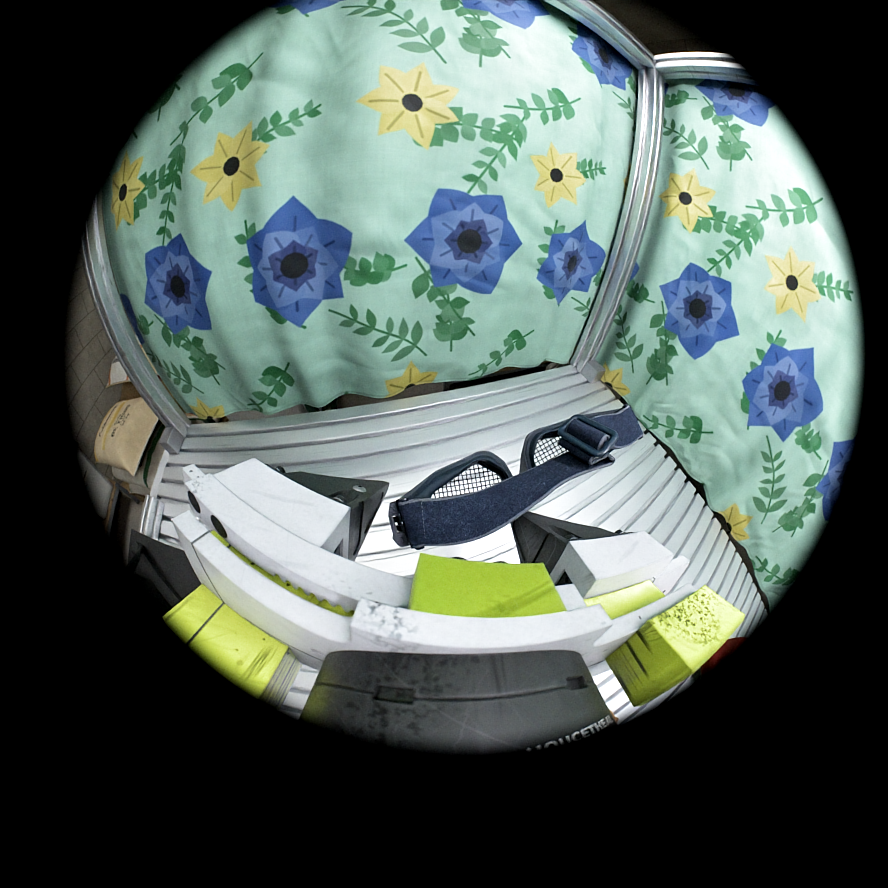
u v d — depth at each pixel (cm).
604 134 20.9
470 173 21.8
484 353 40.4
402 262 26.3
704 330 22.8
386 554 18.3
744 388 16.6
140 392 10.4
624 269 33.0
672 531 17.9
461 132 18.1
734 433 17.4
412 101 13.9
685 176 17.6
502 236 28.0
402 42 7.5
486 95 15.1
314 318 26.4
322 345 29.2
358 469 25.8
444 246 27.1
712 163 11.9
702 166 13.9
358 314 27.1
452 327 35.2
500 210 25.5
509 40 8.8
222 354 21.3
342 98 10.8
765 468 9.9
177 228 9.3
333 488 6.6
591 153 22.5
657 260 28.9
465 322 35.2
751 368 15.4
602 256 35.0
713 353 21.8
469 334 36.7
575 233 31.2
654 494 24.3
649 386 34.6
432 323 33.8
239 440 23.6
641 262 33.7
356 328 28.4
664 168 21.1
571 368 49.5
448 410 36.5
